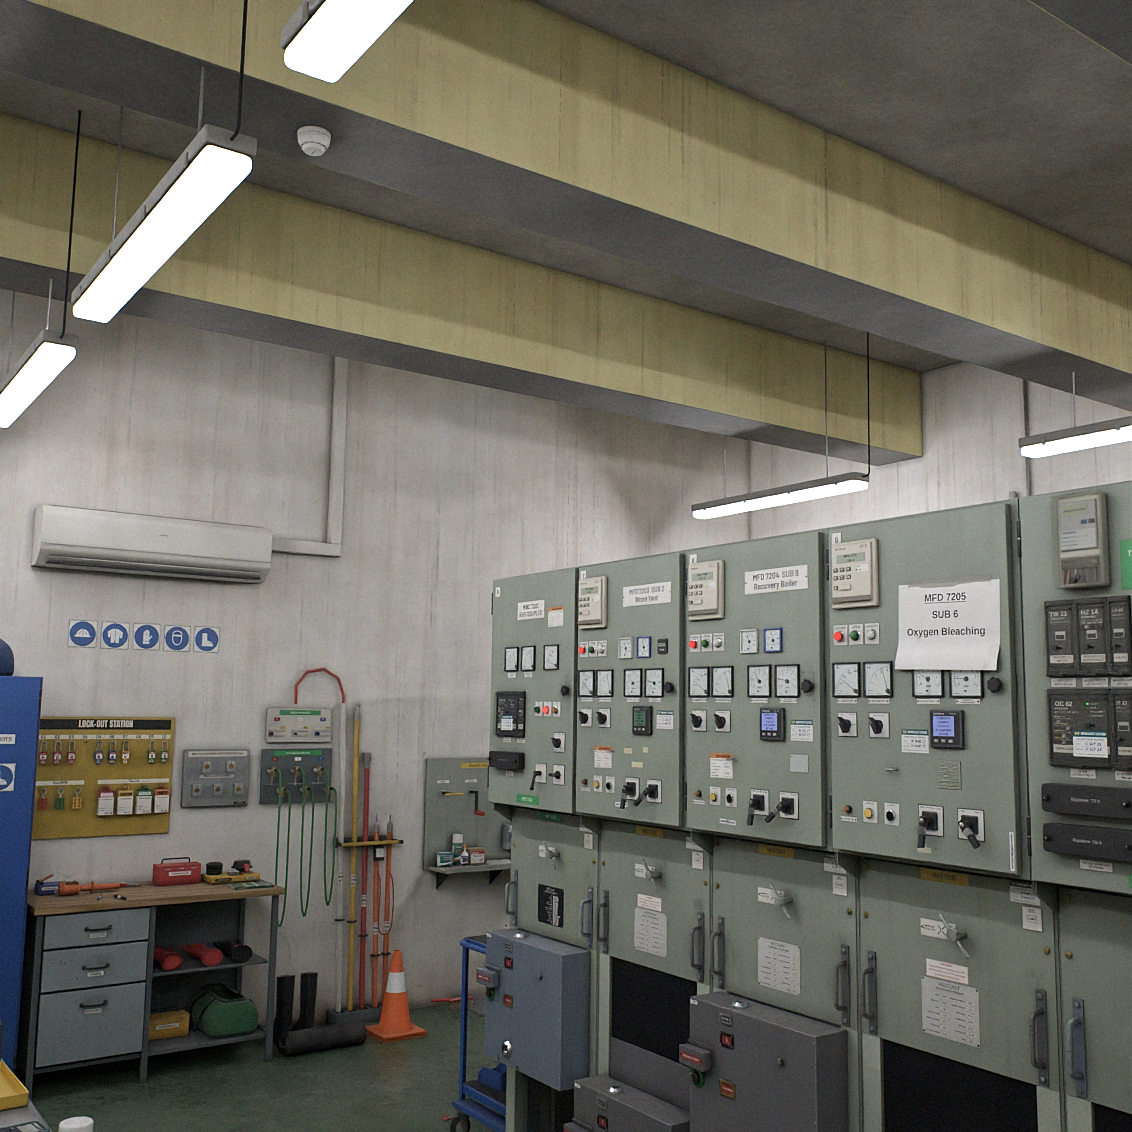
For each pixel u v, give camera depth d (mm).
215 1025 5963
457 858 7333
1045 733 2676
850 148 4754
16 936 5391
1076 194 5208
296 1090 5611
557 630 4347
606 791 4014
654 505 8686
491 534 7814
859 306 4988
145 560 6271
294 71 3312
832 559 3223
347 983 6924
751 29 3984
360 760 7105
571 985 4152
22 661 6044
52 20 2978
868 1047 3164
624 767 3946
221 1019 5980
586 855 4286
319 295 5372
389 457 7415
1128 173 4998
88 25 2998
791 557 3384
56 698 6124
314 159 3717
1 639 5649
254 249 5205
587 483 8333
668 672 3797
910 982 3069
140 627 6408
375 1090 5629
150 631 6437
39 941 5472
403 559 7406
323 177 5153
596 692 4102
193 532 6408
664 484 8763
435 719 7435
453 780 7449
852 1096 3194
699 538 8922
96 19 2995
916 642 2993
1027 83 4298
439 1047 6353
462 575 7651
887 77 4272
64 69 3209
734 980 3605
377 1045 6373
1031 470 7215
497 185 3882
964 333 5321
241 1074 5840
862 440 7549
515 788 4494
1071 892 2721
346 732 7068
